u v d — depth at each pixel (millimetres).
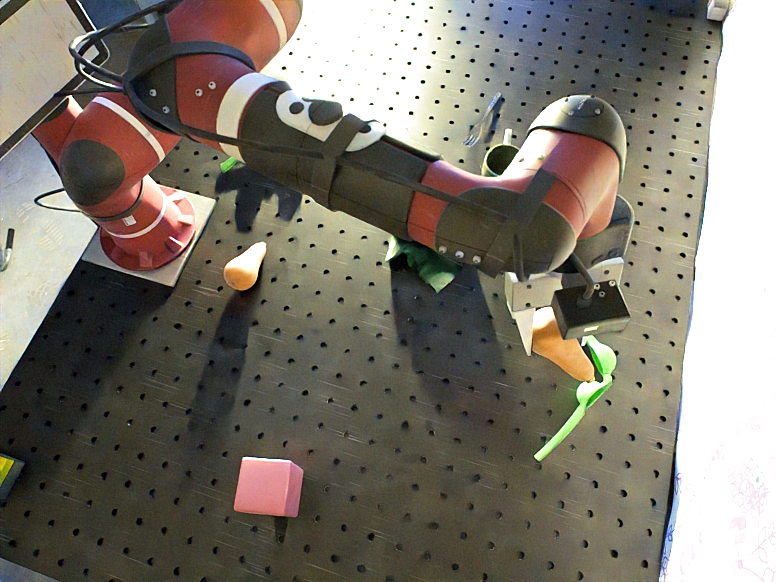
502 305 1142
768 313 829
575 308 575
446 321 1133
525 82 1376
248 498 836
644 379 1072
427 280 1169
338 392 1081
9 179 2278
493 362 1095
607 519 975
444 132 1323
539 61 1402
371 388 1082
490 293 1154
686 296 1137
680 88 1361
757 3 1231
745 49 1231
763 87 1079
